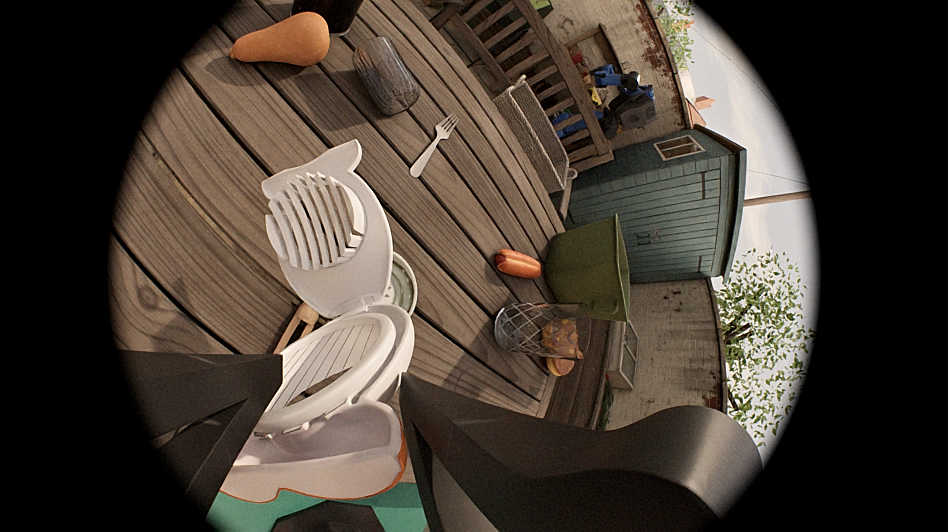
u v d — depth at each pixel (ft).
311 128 0.629
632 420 5.348
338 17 0.515
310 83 0.582
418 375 0.864
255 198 0.491
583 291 1.580
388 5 0.814
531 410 1.489
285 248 0.357
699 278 6.352
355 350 0.347
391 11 0.833
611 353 5.829
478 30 2.381
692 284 6.539
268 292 0.517
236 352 0.445
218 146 0.384
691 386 4.612
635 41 3.610
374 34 0.779
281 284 0.551
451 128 1.097
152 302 0.254
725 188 3.714
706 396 4.047
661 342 6.313
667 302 7.011
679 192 4.806
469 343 1.090
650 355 6.339
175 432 0.915
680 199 4.933
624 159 6.139
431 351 0.923
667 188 4.991
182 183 0.316
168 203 0.288
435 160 1.029
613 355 5.742
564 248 1.710
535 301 1.604
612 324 6.115
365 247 0.441
